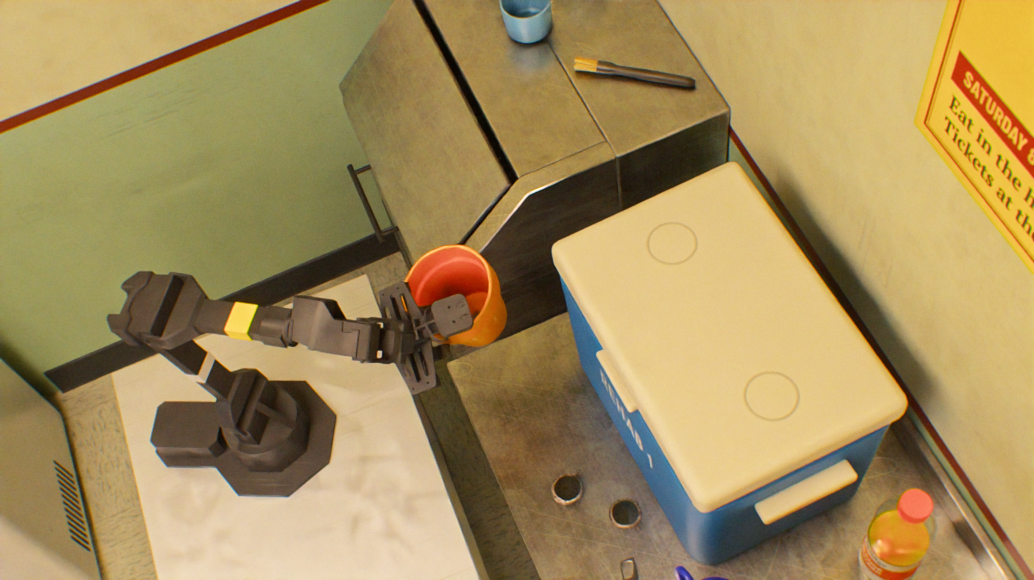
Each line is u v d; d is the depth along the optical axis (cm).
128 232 264.4
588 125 199.8
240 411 181.3
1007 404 146.7
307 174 272.0
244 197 270.0
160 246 272.3
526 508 185.5
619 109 200.5
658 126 197.7
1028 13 107.6
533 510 185.2
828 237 180.4
